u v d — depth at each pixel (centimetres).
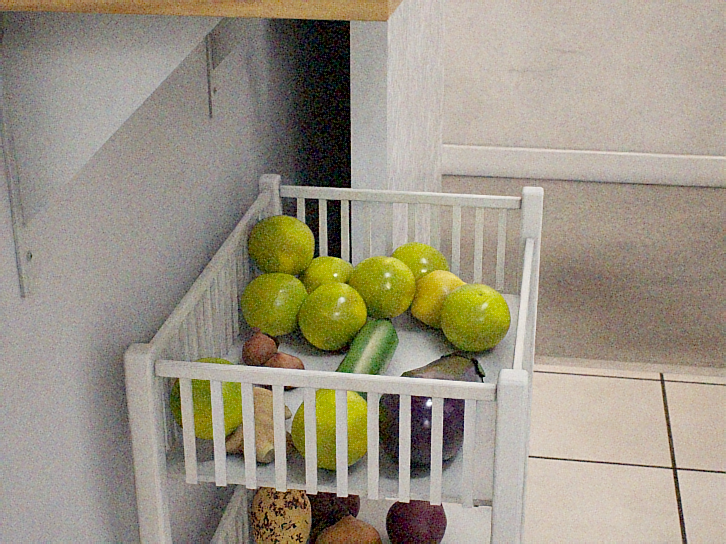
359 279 117.2
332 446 93.1
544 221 334.3
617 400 239.7
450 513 138.5
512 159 367.2
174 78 106.7
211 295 110.5
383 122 131.4
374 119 131.4
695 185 361.1
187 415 92.6
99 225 91.1
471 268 303.1
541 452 221.6
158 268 105.5
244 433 92.4
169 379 98.3
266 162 142.8
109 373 95.0
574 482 212.2
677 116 355.5
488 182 365.9
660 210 342.3
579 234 324.9
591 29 350.0
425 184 194.0
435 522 129.6
